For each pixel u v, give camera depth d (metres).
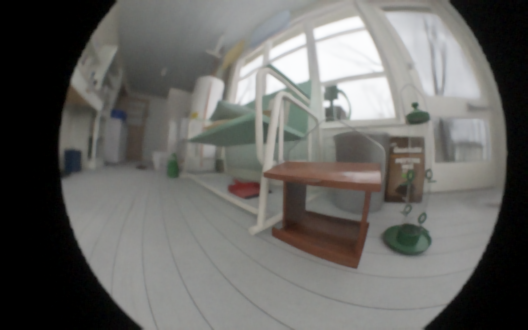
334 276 0.172
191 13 0.840
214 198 0.647
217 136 0.803
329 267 0.201
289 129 0.624
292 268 0.209
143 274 0.075
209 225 0.358
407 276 0.098
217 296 0.111
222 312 0.082
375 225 0.344
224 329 0.051
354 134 0.483
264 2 0.952
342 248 0.250
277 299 0.126
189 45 1.471
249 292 0.137
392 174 0.523
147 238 0.178
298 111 0.860
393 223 0.322
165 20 0.729
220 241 0.284
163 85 2.449
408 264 0.127
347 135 0.509
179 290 0.091
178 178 1.038
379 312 0.057
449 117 0.386
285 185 0.368
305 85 0.892
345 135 0.517
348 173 0.228
